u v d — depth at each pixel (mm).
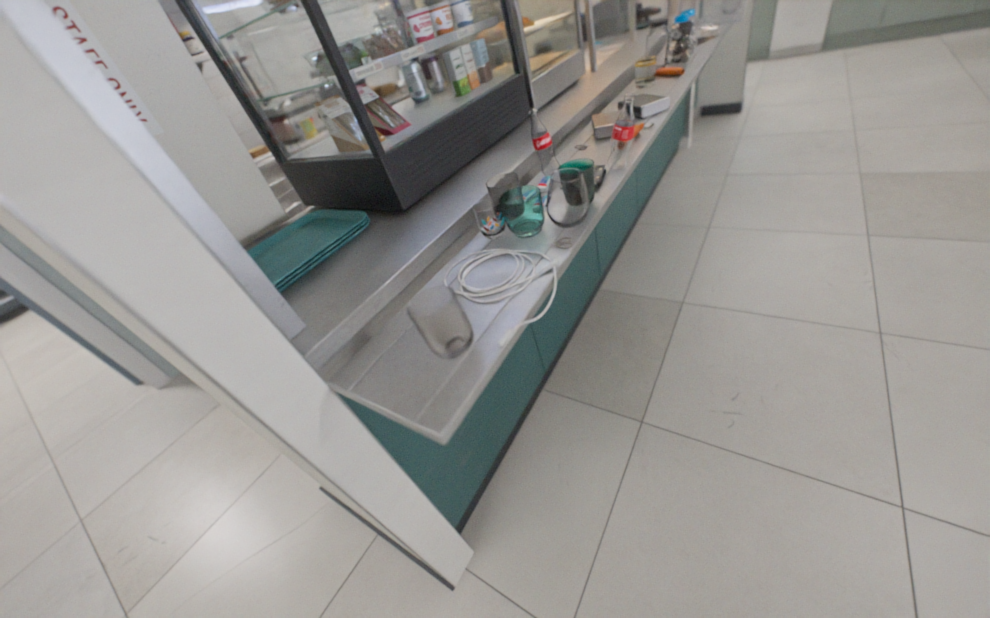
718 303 1656
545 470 1279
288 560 1262
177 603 1245
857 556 924
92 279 382
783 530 998
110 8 733
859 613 852
